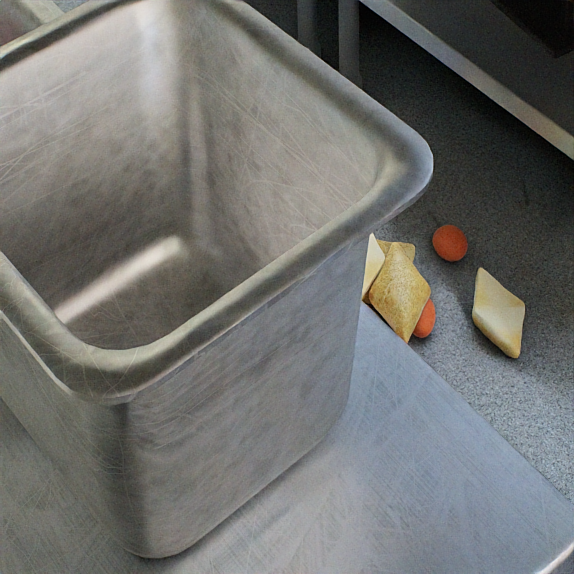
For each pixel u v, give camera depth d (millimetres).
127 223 597
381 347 576
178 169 598
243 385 474
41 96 546
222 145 577
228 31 552
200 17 565
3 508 523
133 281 603
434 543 505
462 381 1917
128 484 467
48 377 477
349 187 513
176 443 461
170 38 573
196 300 598
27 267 567
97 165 575
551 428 1852
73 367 418
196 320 431
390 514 515
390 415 549
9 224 554
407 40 2514
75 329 585
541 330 1982
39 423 512
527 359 1943
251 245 581
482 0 2151
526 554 500
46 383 482
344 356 514
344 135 509
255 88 546
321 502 520
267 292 439
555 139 1933
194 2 565
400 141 492
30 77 540
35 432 522
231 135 569
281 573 498
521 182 2219
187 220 609
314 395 510
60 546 509
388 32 2535
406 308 1924
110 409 446
